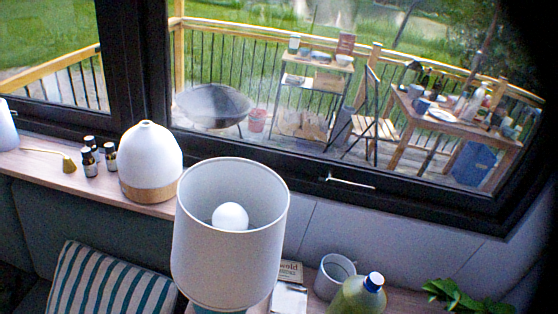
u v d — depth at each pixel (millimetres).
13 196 769
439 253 625
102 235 740
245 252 370
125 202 563
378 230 628
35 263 888
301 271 710
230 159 476
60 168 625
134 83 573
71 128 700
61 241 789
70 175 609
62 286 705
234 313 546
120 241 733
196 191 496
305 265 759
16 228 836
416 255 645
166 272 748
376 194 605
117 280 690
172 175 546
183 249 405
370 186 575
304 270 744
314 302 672
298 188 632
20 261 904
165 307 683
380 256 674
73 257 733
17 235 849
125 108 615
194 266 401
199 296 430
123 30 511
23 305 853
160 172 521
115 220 709
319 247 705
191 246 386
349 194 609
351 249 683
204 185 501
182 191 448
